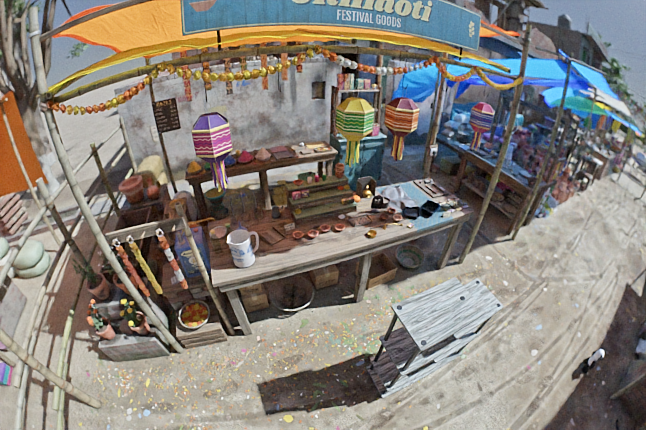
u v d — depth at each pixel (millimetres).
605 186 4880
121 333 1661
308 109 4623
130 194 2722
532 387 1456
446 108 5684
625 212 3717
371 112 1293
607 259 2554
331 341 2085
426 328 1130
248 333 2095
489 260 2807
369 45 7316
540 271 2572
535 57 5355
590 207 3851
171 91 3528
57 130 739
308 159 3380
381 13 999
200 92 3739
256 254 1808
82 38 786
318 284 2525
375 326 2199
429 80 4782
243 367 1853
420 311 1214
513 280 2510
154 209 3552
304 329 2183
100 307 1614
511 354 1780
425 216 2181
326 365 1899
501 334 1975
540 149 2880
